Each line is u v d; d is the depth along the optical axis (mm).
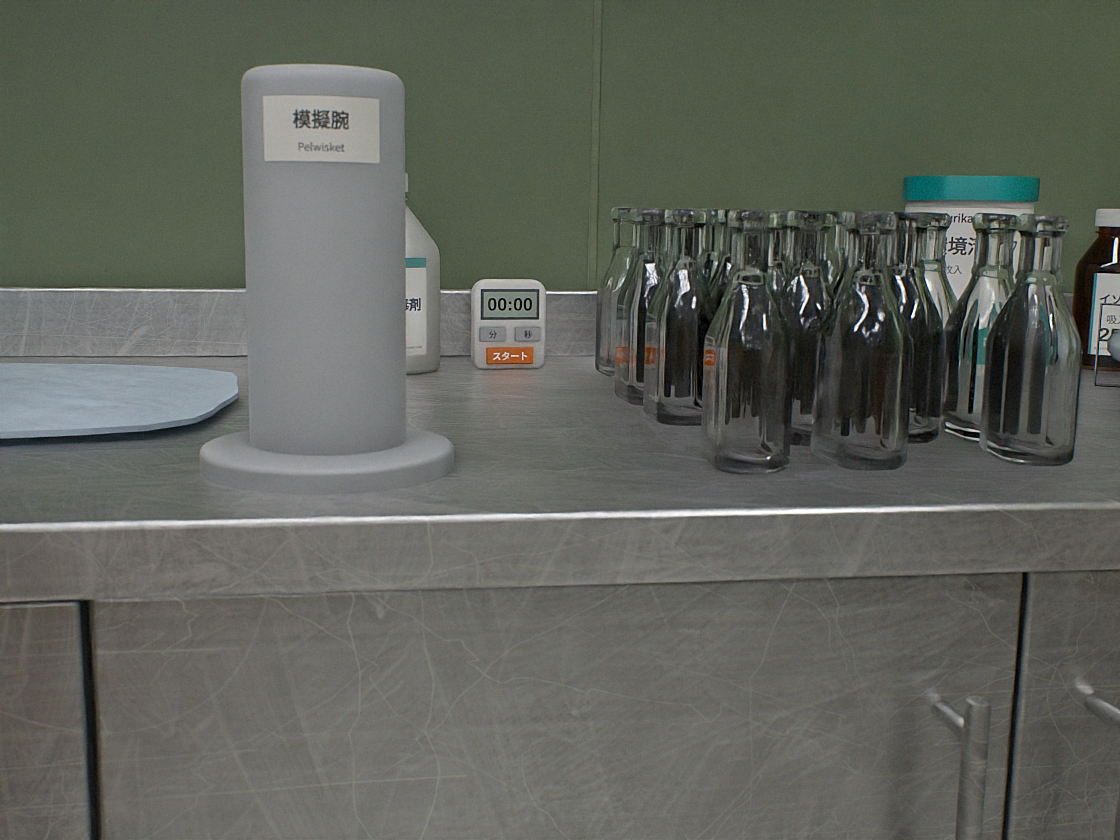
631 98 1137
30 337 1074
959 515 589
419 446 639
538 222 1143
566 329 1141
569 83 1127
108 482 606
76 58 1063
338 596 572
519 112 1125
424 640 581
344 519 547
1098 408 887
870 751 624
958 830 595
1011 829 644
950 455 707
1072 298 1209
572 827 607
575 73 1126
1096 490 623
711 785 615
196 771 575
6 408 730
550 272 1152
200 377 883
